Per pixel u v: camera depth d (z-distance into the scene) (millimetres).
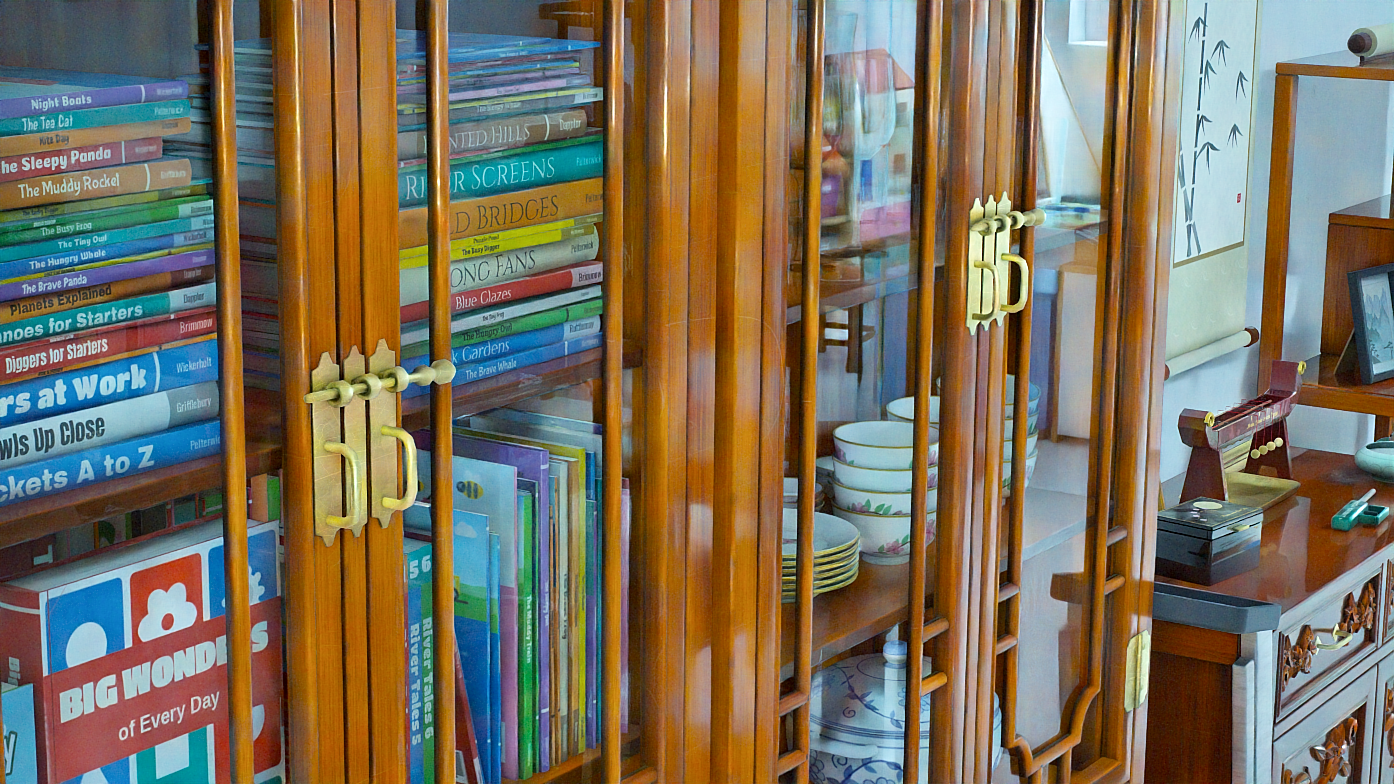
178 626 1663
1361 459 3860
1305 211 4270
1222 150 3877
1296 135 4190
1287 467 3803
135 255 1587
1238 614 2844
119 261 1574
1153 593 2898
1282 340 4116
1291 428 4348
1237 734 2909
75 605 1585
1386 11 4477
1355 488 3819
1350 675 3494
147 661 1644
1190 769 3310
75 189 1538
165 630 1654
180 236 1622
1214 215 3884
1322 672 3416
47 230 1531
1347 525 3576
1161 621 3284
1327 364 4266
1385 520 3642
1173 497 3755
